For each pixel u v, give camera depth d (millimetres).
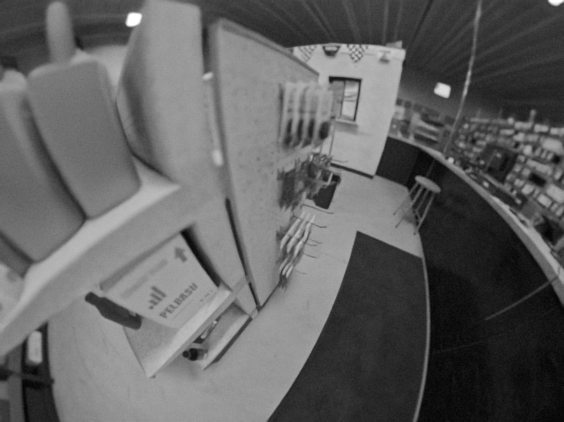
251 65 168
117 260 132
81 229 111
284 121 267
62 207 81
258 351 681
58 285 57
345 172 2771
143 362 217
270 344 718
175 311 301
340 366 575
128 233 142
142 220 157
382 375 471
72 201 101
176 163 173
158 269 235
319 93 238
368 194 2122
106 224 123
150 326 310
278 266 724
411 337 604
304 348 693
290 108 262
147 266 212
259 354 666
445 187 1034
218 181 255
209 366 575
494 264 301
